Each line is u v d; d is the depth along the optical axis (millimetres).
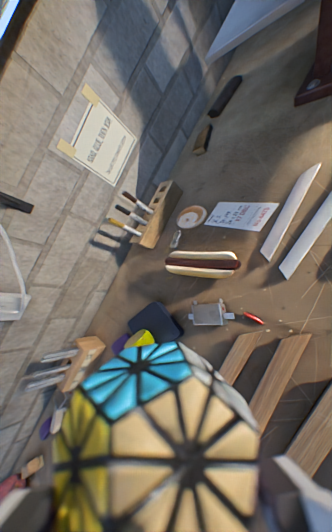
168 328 315
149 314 353
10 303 319
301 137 290
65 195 338
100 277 472
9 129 255
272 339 232
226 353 261
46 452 447
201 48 413
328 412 174
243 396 233
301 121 299
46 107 273
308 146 279
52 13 240
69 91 284
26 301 338
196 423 51
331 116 272
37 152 286
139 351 89
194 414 53
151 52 343
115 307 454
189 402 54
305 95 290
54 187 321
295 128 302
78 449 53
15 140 264
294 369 210
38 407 502
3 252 307
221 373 243
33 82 253
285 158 296
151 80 364
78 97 294
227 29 251
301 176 264
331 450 176
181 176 451
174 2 337
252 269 274
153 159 441
